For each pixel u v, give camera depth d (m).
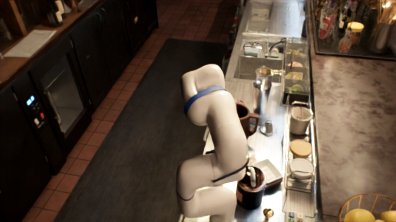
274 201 1.253
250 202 1.189
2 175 1.833
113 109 2.934
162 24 4.244
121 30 3.090
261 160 1.349
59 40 2.131
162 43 3.851
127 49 3.278
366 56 1.468
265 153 1.443
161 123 2.766
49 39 2.082
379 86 1.310
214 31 4.049
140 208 2.133
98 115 2.876
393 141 1.077
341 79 1.355
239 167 0.747
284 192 1.024
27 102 1.970
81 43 2.452
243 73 2.170
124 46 3.202
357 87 1.309
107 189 2.257
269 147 1.470
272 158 1.420
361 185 0.947
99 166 2.419
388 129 1.120
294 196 1.012
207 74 0.848
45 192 2.259
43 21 2.294
